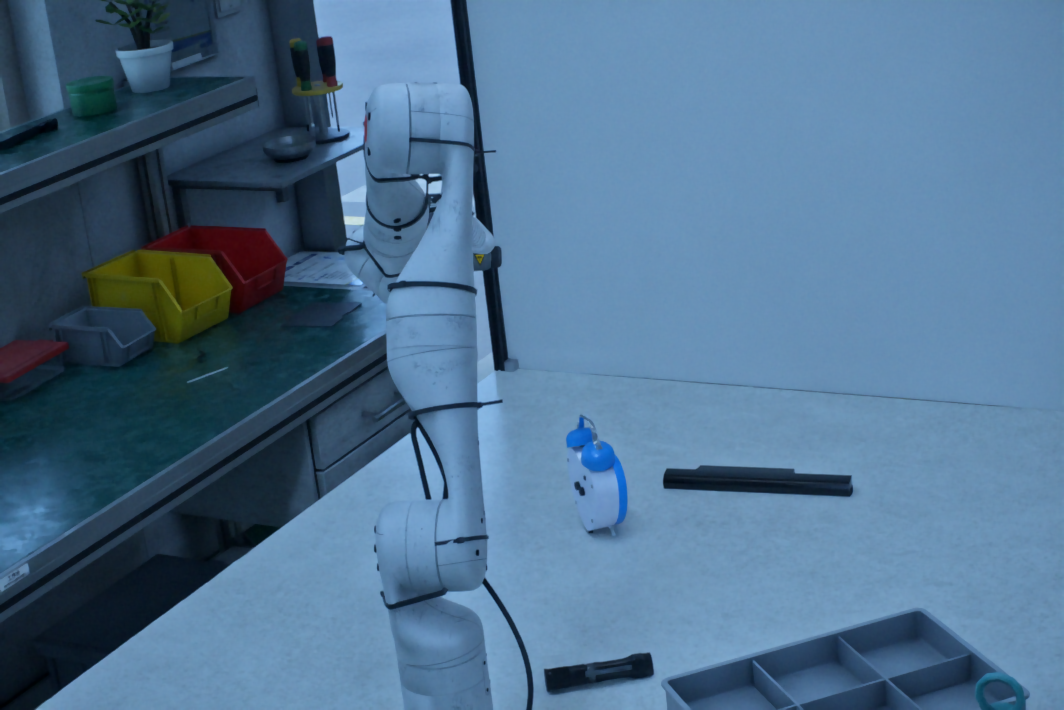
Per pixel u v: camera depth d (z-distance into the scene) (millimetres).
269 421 3170
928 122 2787
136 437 3098
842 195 2890
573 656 2297
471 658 1931
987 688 2101
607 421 3002
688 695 2149
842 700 2081
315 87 4075
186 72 3988
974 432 2803
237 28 4130
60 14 3641
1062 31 2649
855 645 2207
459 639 1916
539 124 3093
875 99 2813
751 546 2527
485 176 3168
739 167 2954
